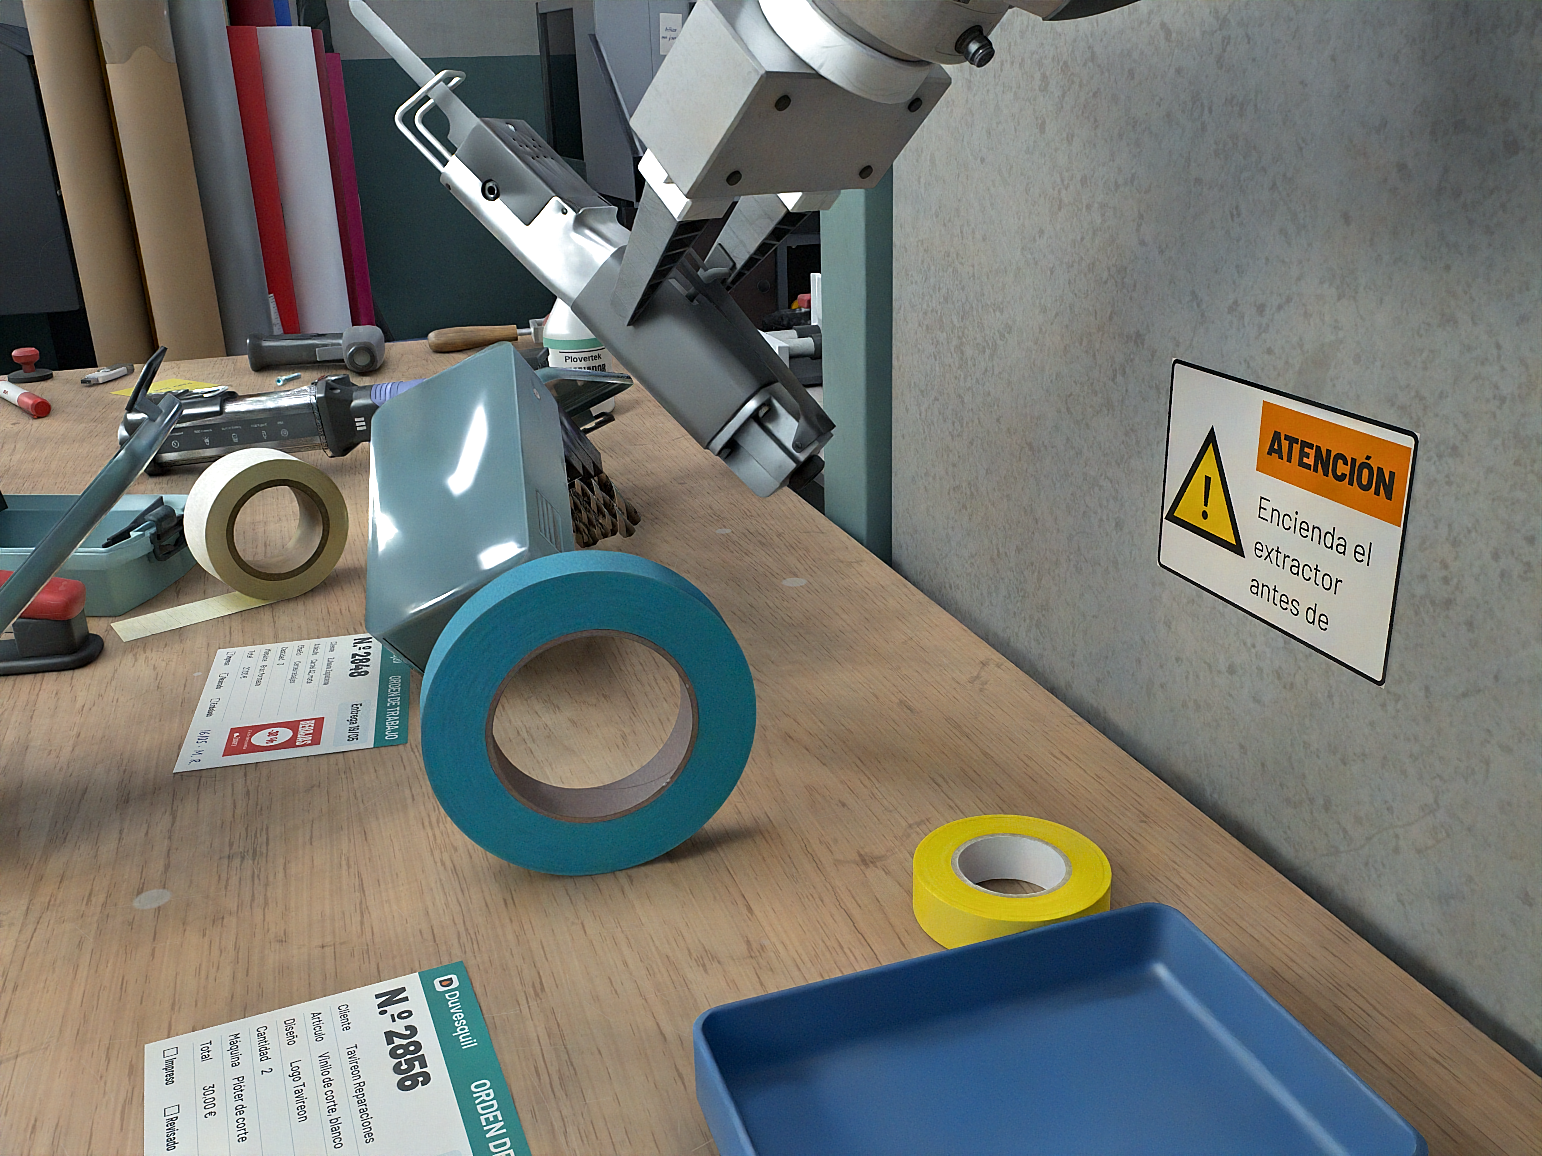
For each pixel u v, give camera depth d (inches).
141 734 26.66
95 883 21.78
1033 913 19.01
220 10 91.94
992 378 31.23
